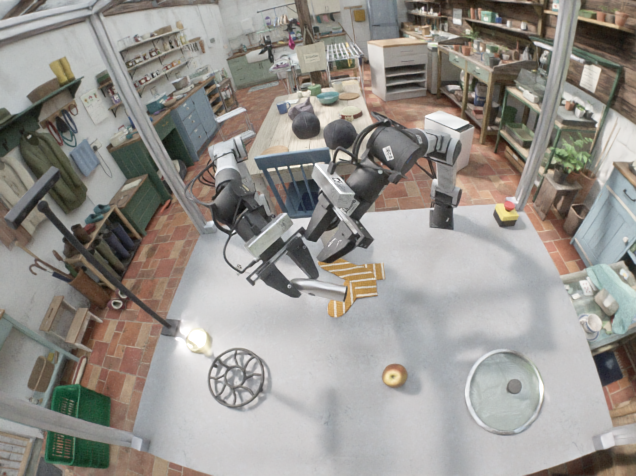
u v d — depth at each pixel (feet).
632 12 2.271
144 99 9.746
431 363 1.951
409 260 2.689
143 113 2.283
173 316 2.698
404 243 2.850
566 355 1.625
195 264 3.190
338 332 2.308
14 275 4.189
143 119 2.288
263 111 14.735
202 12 14.011
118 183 8.512
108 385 4.821
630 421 1.658
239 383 2.104
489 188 7.150
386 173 1.288
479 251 2.581
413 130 1.370
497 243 2.596
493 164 7.904
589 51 3.905
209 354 2.334
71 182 5.941
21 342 4.035
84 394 3.866
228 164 1.847
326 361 2.142
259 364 2.145
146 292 6.726
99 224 6.692
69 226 6.232
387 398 1.837
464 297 2.280
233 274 2.974
